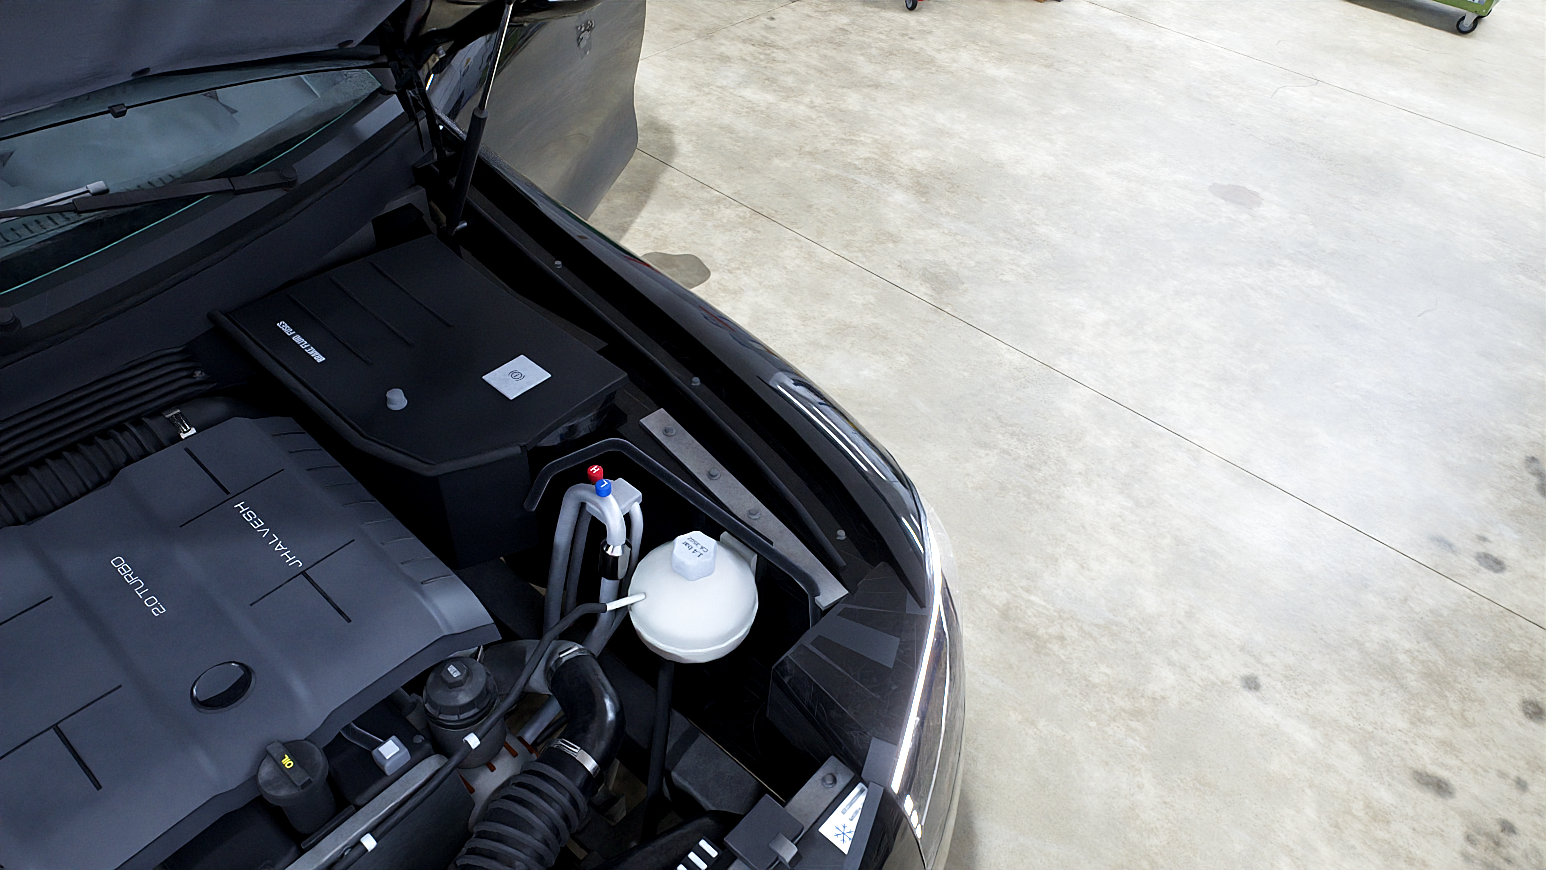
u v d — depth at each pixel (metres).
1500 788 2.034
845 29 4.591
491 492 1.381
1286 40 4.876
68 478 1.216
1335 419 2.836
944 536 2.416
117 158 1.547
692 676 1.565
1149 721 2.088
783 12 4.683
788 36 4.488
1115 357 2.970
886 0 4.883
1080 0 5.069
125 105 1.305
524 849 0.998
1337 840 1.929
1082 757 2.018
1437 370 3.036
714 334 1.547
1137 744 2.048
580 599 2.105
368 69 1.719
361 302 1.488
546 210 1.670
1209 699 2.137
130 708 1.027
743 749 1.482
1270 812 1.961
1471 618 2.349
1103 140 3.975
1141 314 3.138
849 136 3.848
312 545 1.191
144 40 1.055
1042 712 2.086
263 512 1.212
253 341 1.418
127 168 1.548
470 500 1.373
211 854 1.033
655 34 4.402
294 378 1.361
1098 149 3.916
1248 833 1.926
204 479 1.232
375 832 1.069
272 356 1.388
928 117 4.011
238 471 1.248
